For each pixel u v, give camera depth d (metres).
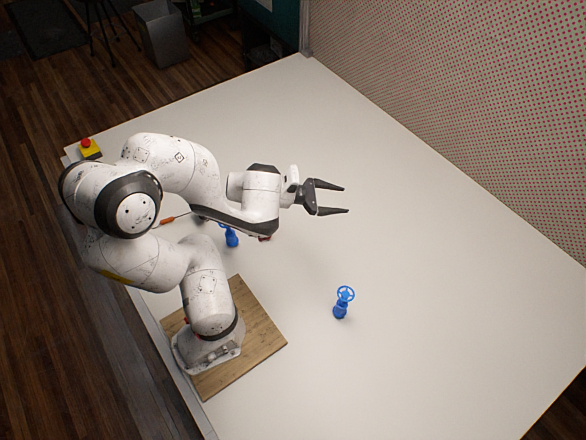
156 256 0.750
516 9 1.144
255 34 3.124
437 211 1.500
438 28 1.393
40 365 1.841
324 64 2.051
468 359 1.175
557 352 1.187
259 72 2.013
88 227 0.702
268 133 1.746
